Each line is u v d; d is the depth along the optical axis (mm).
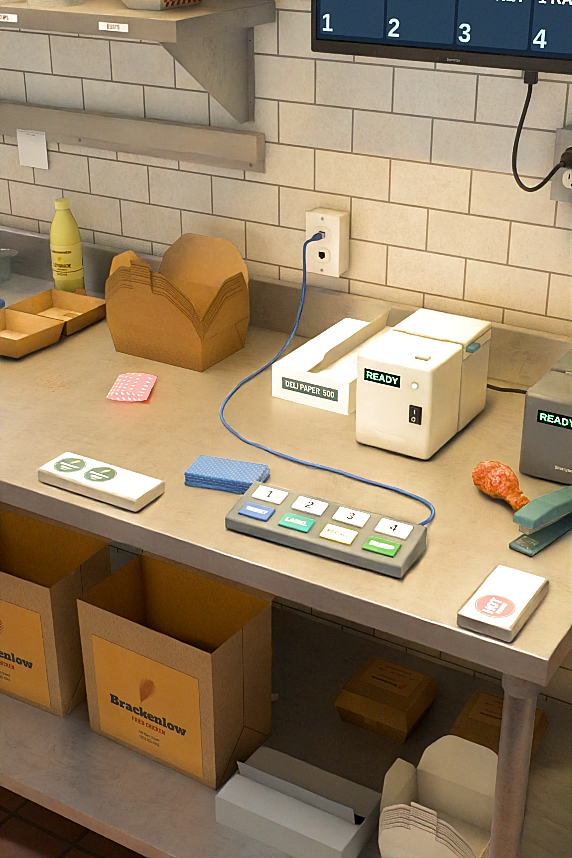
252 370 2192
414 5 1904
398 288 2214
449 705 2344
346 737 2261
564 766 2188
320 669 2447
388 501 1753
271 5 2117
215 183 2341
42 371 2191
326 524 1635
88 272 2571
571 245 2008
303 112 2179
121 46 2335
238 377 2163
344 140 2157
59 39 2407
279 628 2576
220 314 2155
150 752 2199
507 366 2128
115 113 2404
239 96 2199
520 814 1580
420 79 2037
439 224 2121
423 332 1923
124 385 2085
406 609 1505
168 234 2450
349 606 1543
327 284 2293
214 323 2152
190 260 2305
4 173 2626
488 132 2009
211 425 1985
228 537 1663
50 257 2613
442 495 1769
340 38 1992
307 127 2186
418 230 2147
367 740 2253
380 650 2504
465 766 1977
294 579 1575
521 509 1618
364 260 2230
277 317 2352
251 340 2325
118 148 2429
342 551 1591
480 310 2143
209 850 2008
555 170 1835
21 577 2491
